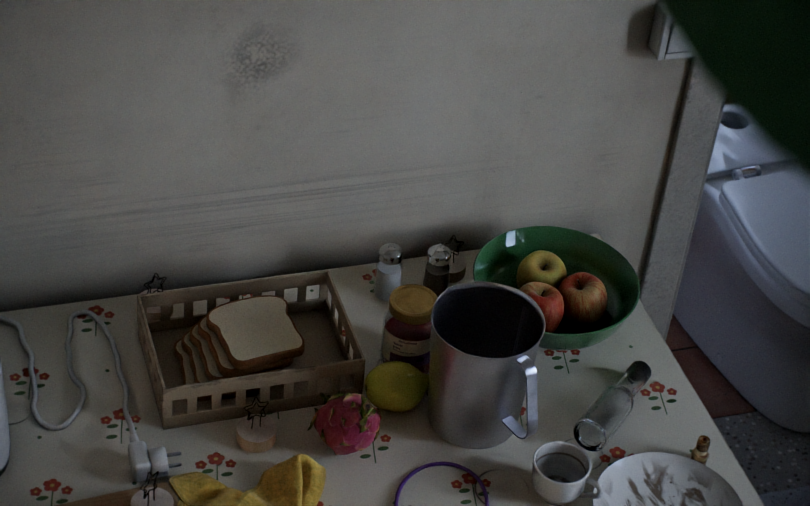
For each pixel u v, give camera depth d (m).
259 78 2.130
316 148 2.229
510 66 2.240
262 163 2.218
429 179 2.324
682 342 3.440
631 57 2.294
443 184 2.338
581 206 2.446
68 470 2.020
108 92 2.075
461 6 2.153
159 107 2.112
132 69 2.064
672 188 2.463
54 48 2.012
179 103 2.117
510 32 2.204
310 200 2.283
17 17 1.970
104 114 2.094
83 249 2.219
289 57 2.123
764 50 0.348
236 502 1.963
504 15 2.183
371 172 2.284
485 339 2.149
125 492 1.972
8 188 2.121
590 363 2.250
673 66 2.327
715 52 0.357
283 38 2.102
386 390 2.106
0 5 1.705
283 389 2.154
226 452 2.066
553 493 2.013
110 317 2.236
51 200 2.153
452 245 2.417
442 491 2.048
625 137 2.385
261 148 2.202
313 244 2.336
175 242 2.259
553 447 2.054
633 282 2.289
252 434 2.066
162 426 2.086
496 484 2.064
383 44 2.154
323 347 2.222
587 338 2.199
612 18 2.241
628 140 2.391
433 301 2.161
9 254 2.188
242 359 2.096
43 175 2.124
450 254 2.274
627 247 2.530
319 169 2.254
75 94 2.062
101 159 2.136
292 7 2.077
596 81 2.302
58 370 2.150
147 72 2.073
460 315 2.119
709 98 2.371
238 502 1.964
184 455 2.056
